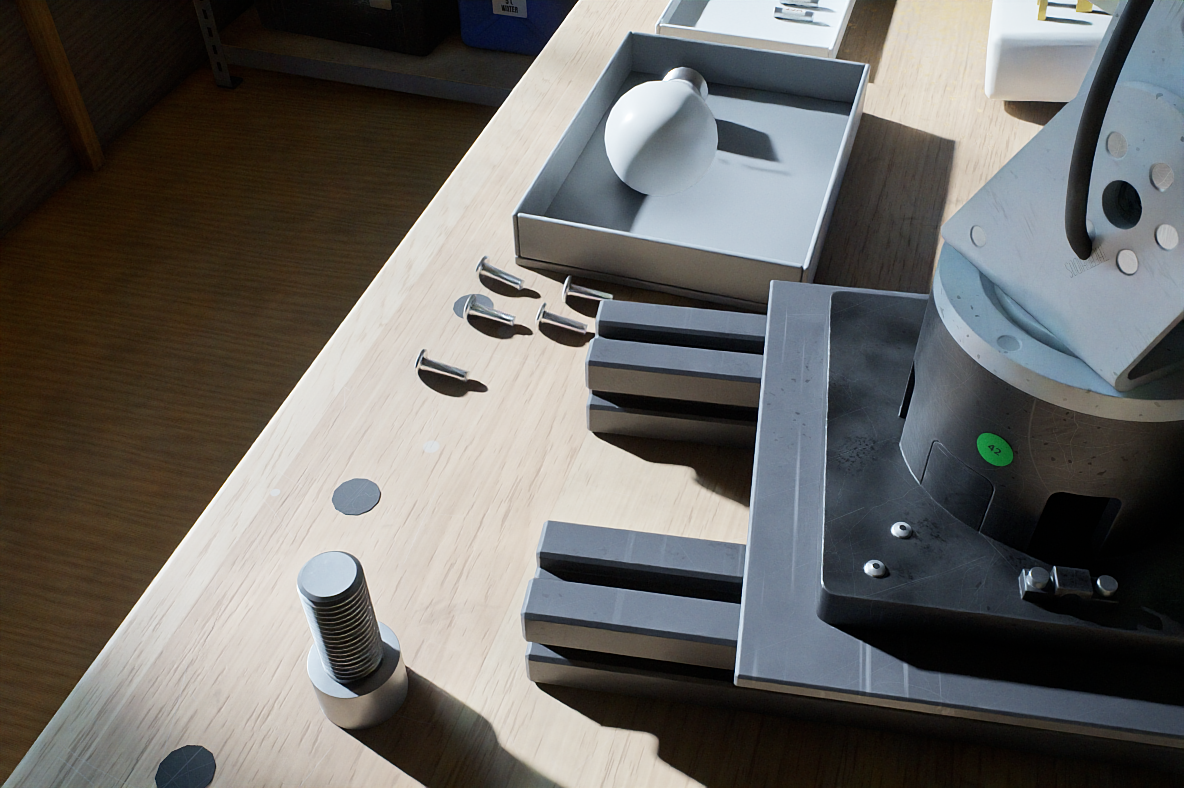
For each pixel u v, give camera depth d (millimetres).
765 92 645
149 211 2031
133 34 2194
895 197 578
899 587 331
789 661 331
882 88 657
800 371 419
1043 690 323
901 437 371
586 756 360
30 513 1530
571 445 457
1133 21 230
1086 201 264
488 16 2179
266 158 2151
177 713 373
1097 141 252
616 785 353
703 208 565
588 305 520
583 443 458
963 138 617
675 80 594
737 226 554
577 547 369
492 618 398
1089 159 255
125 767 359
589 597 355
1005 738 354
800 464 386
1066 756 355
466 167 603
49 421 1654
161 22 2265
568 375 486
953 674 327
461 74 2172
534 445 457
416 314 517
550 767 357
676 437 454
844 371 397
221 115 2266
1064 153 276
